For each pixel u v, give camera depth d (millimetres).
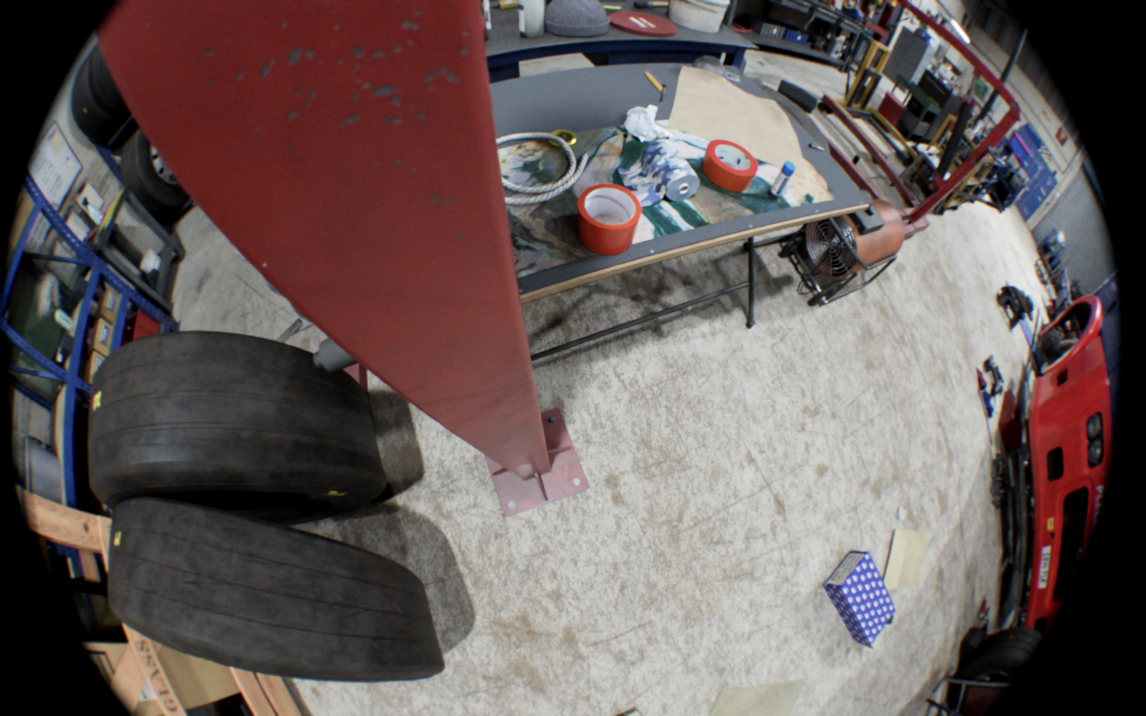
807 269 1509
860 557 990
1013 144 1808
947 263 1743
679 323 1478
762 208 662
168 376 397
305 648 352
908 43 2501
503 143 713
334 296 135
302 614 398
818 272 1604
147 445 320
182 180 57
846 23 2143
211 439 424
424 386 249
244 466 462
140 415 329
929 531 1064
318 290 127
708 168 667
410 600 666
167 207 1535
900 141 2187
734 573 1110
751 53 2675
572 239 615
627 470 1267
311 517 1023
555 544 1169
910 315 1536
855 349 1447
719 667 956
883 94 2969
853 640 911
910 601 926
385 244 124
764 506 1203
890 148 2270
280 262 105
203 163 57
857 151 2122
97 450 245
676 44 891
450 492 1228
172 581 250
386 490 1218
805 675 880
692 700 900
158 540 281
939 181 1241
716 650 989
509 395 333
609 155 699
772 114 810
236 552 383
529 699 923
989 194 2564
